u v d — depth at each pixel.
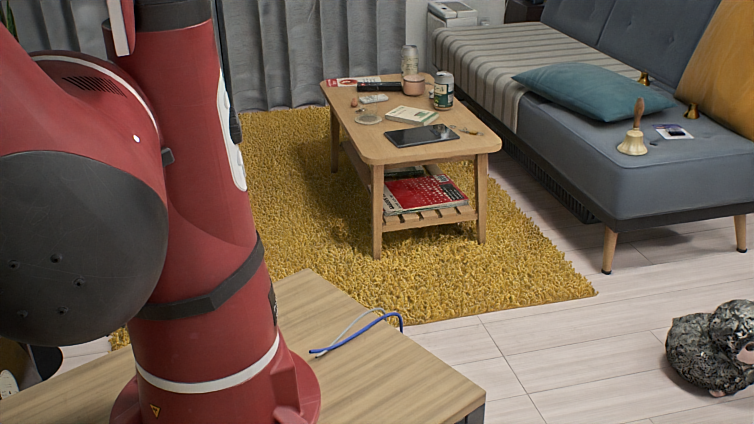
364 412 0.715
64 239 0.347
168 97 0.528
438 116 2.351
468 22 3.481
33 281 0.347
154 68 0.516
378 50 3.570
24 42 3.185
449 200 2.303
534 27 3.394
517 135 2.623
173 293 0.587
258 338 0.637
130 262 0.380
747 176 2.084
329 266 2.235
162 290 0.588
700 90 2.293
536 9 3.542
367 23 3.525
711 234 2.415
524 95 2.538
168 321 0.597
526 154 2.624
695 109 2.280
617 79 2.321
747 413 1.667
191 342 0.602
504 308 2.045
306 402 0.715
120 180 0.376
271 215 2.541
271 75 3.539
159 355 0.613
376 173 2.135
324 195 2.690
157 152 0.469
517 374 1.801
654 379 1.776
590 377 1.787
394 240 2.379
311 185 2.757
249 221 0.621
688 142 2.108
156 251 0.401
